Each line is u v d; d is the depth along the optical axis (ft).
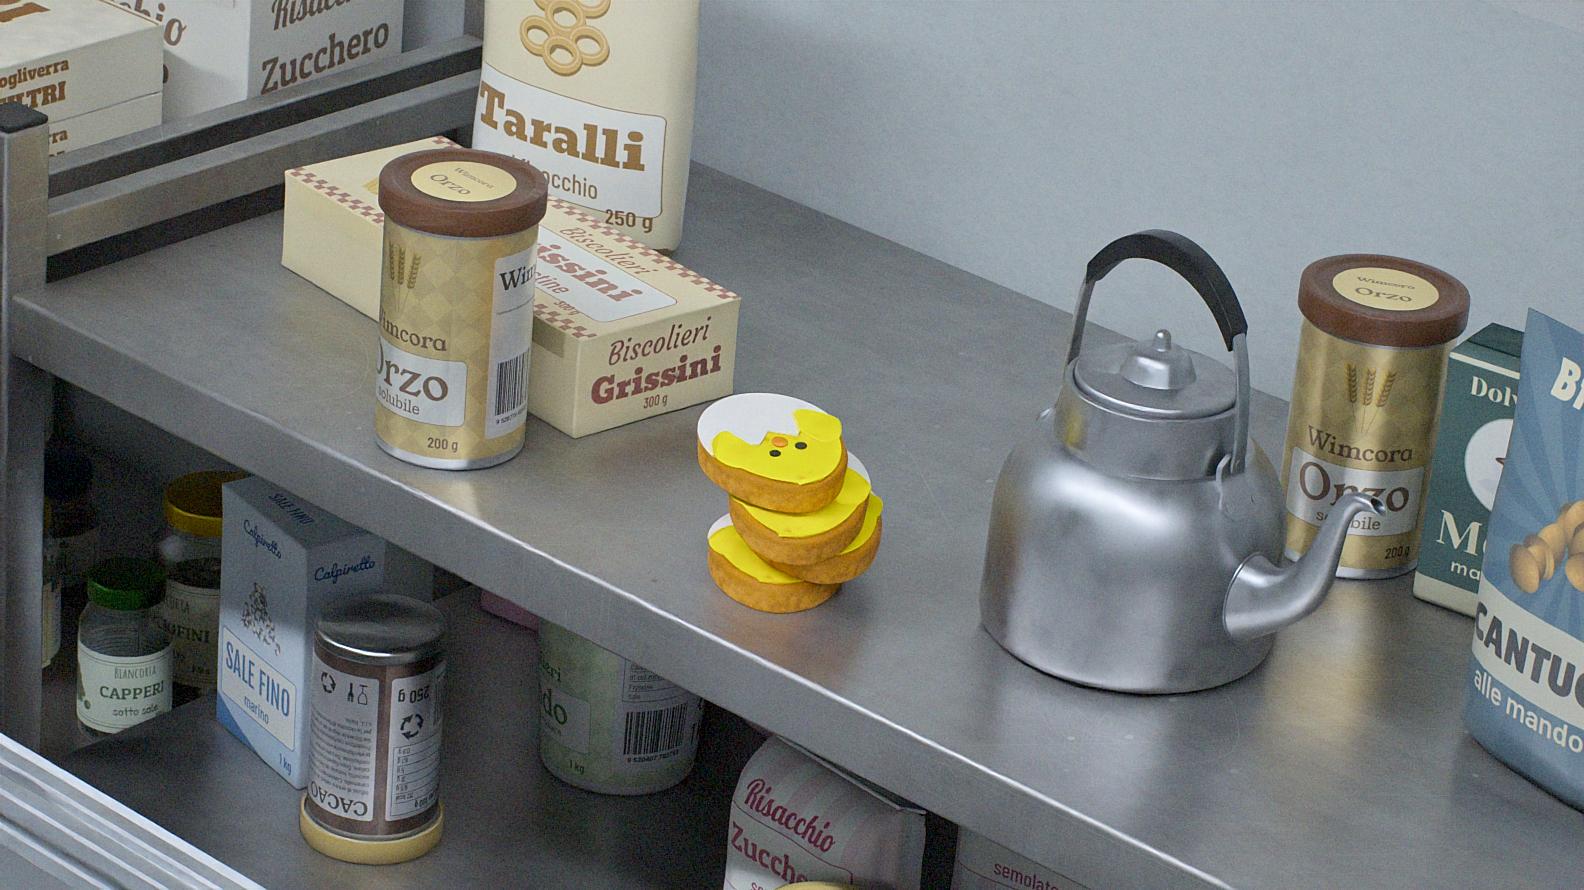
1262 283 7.819
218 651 8.332
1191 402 6.669
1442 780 6.588
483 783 8.263
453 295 7.113
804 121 8.430
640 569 6.989
